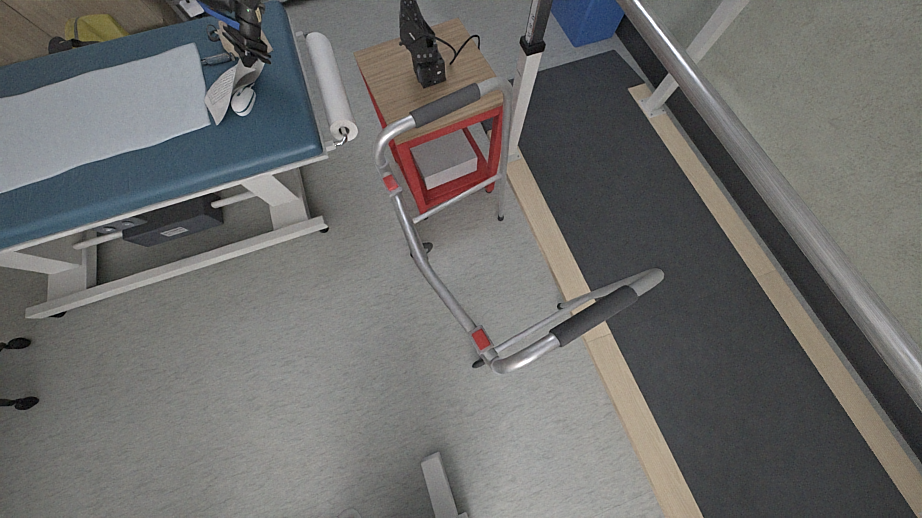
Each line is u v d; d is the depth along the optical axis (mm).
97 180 792
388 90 917
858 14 911
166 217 1279
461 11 1844
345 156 1539
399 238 1401
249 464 1134
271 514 1086
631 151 1484
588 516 1076
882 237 1021
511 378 1215
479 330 509
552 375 1217
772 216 1317
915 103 868
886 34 875
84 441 1162
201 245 1400
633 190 1420
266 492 1107
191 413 1188
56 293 1261
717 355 1196
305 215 1358
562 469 1119
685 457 1093
